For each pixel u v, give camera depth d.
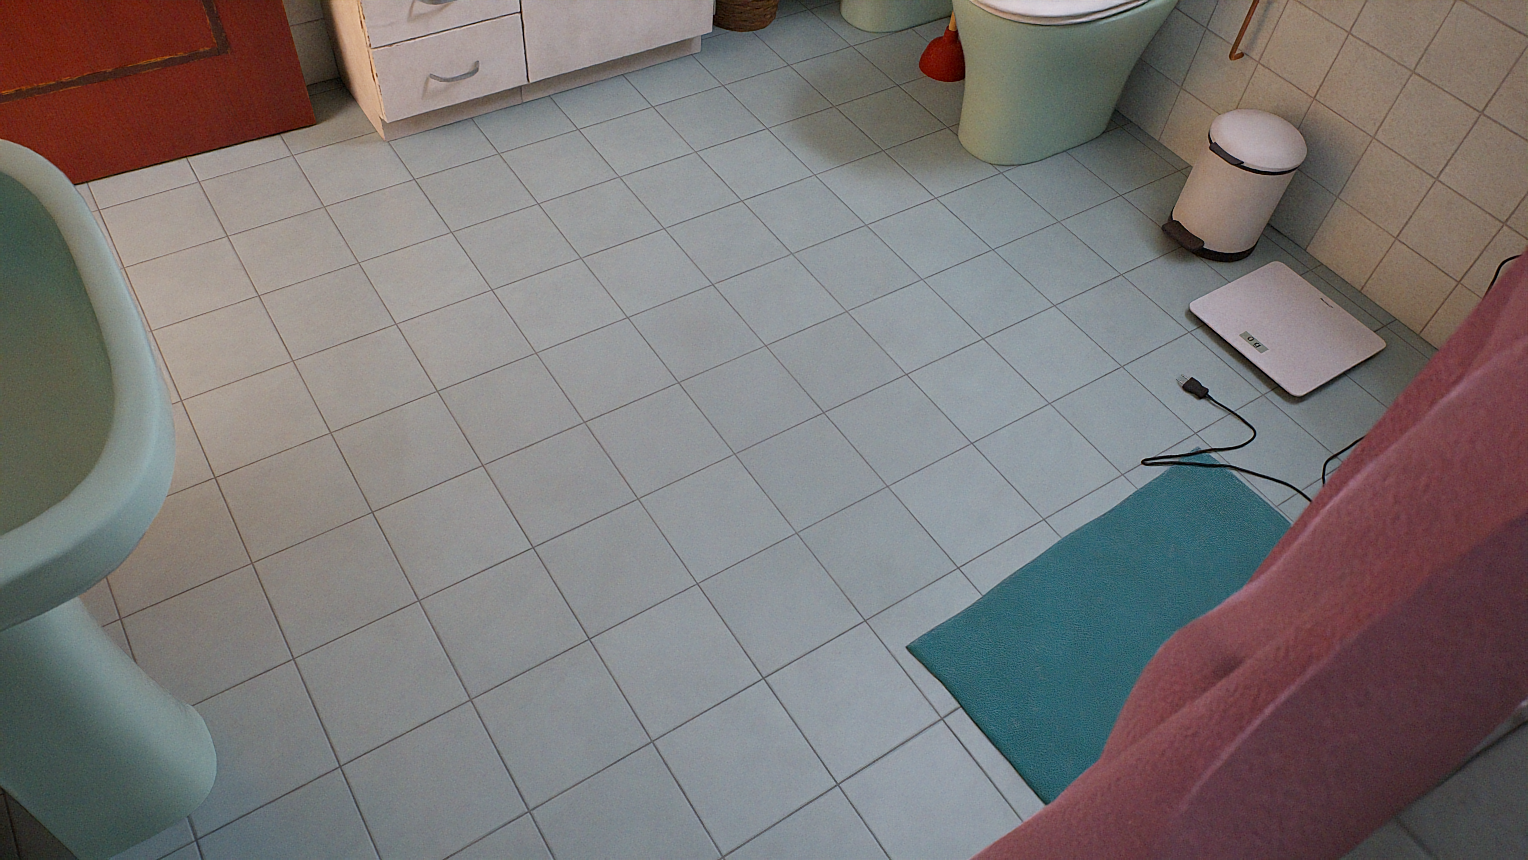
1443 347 0.478
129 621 1.694
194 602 1.722
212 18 2.209
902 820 1.590
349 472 1.901
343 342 2.090
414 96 2.381
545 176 2.448
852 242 2.387
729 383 2.100
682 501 1.917
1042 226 2.472
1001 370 2.178
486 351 2.104
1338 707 0.344
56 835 1.403
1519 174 2.044
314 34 2.516
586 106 2.625
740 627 1.769
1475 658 0.326
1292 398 2.191
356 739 1.604
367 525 1.836
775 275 2.301
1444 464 0.395
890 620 1.799
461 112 2.534
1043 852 0.635
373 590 1.760
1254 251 2.474
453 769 1.587
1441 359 0.480
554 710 1.655
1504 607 0.313
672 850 1.538
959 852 1.567
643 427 2.015
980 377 2.161
